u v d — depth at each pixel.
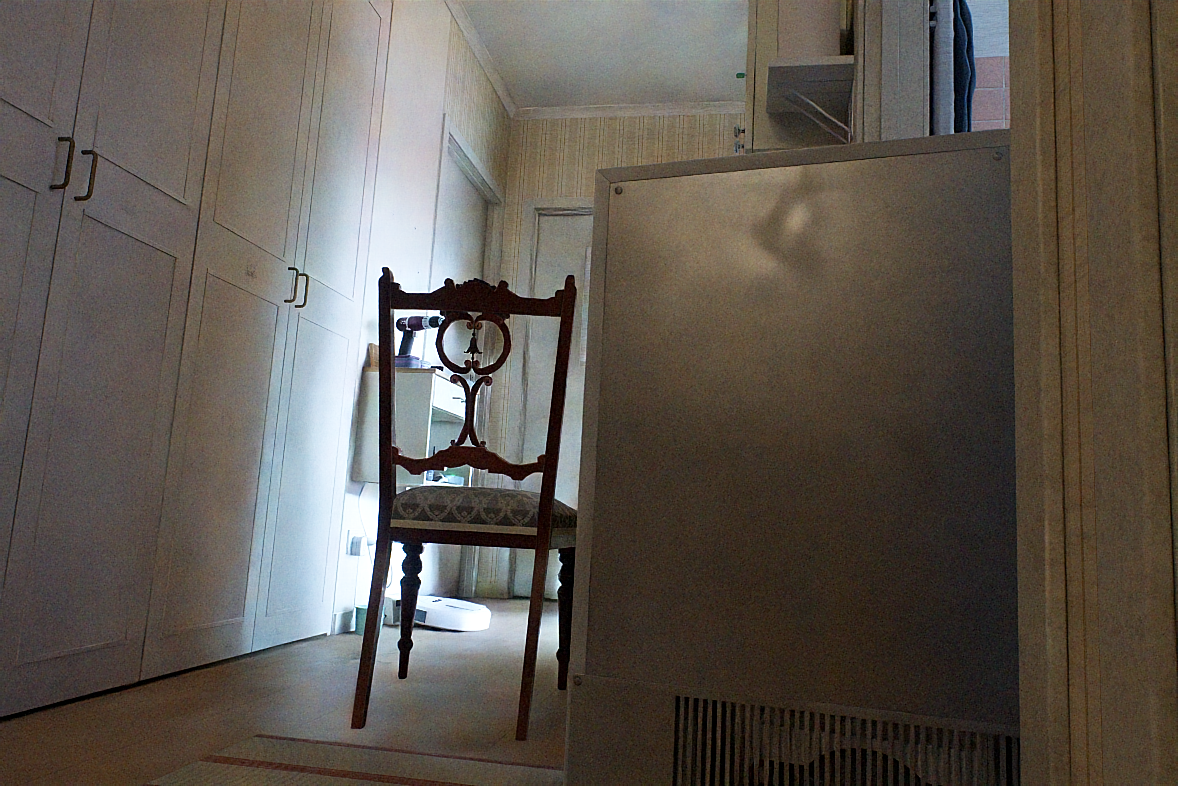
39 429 1.598
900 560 0.858
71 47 1.645
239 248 2.208
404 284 3.272
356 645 2.597
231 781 1.282
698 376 0.960
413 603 2.150
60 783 1.245
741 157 0.984
